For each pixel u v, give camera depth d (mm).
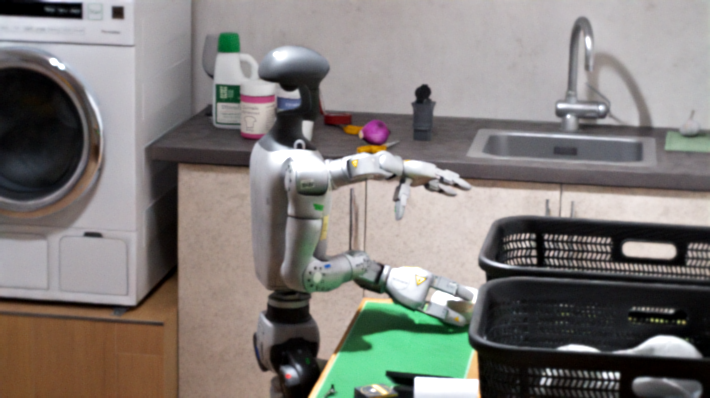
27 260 4636
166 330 4596
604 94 4987
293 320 3558
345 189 4550
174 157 4584
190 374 4732
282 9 5076
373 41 5056
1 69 4489
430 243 4547
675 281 2955
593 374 2729
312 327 3557
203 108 5179
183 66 4969
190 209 4628
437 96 5063
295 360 3503
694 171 4421
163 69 4760
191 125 4869
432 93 5063
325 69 3456
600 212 4460
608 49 4957
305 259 3390
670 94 4958
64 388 4641
